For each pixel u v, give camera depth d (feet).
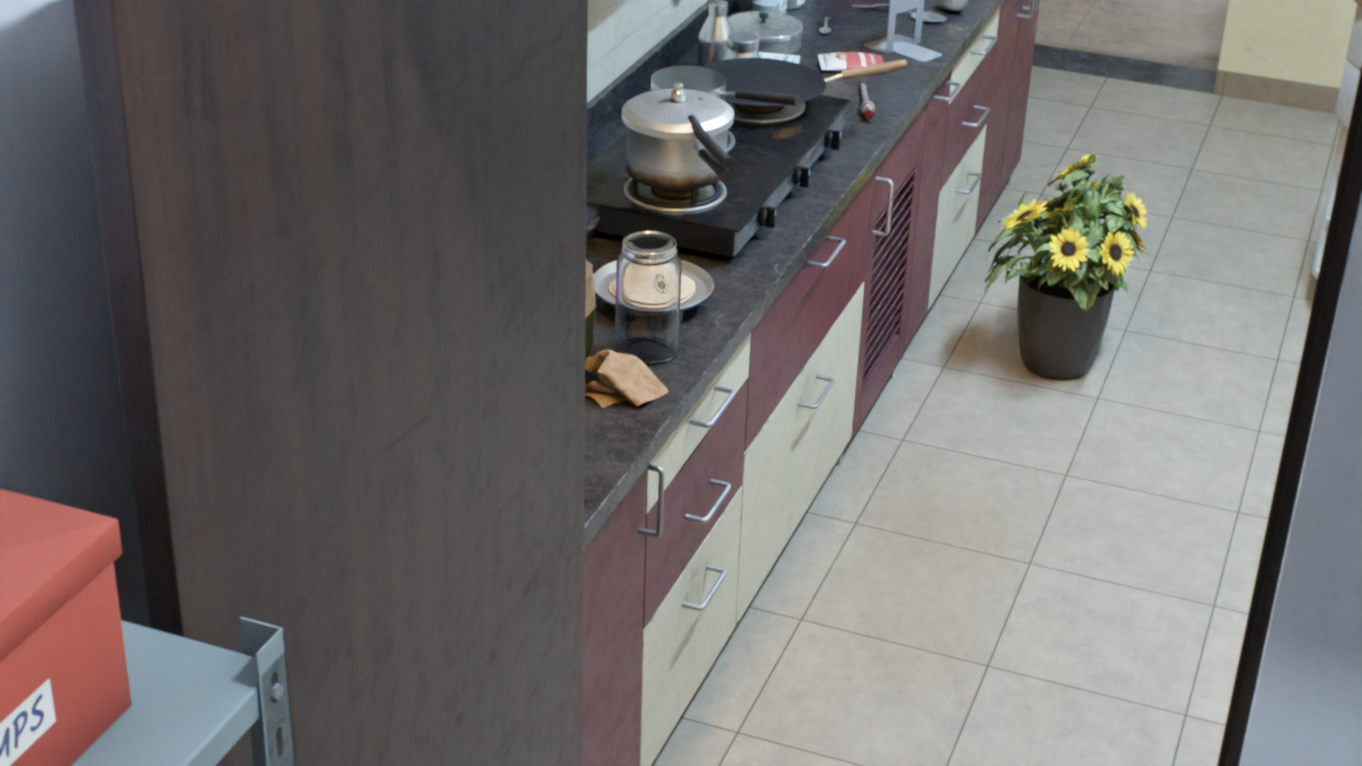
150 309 4.841
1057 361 16.760
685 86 13.409
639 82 14.680
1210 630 13.886
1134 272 18.798
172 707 4.608
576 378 8.384
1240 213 20.041
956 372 17.011
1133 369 17.143
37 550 4.261
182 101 4.805
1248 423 16.394
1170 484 15.538
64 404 5.762
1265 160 21.253
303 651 6.026
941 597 14.141
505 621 7.714
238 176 5.126
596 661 10.685
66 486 5.854
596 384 10.817
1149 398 16.711
